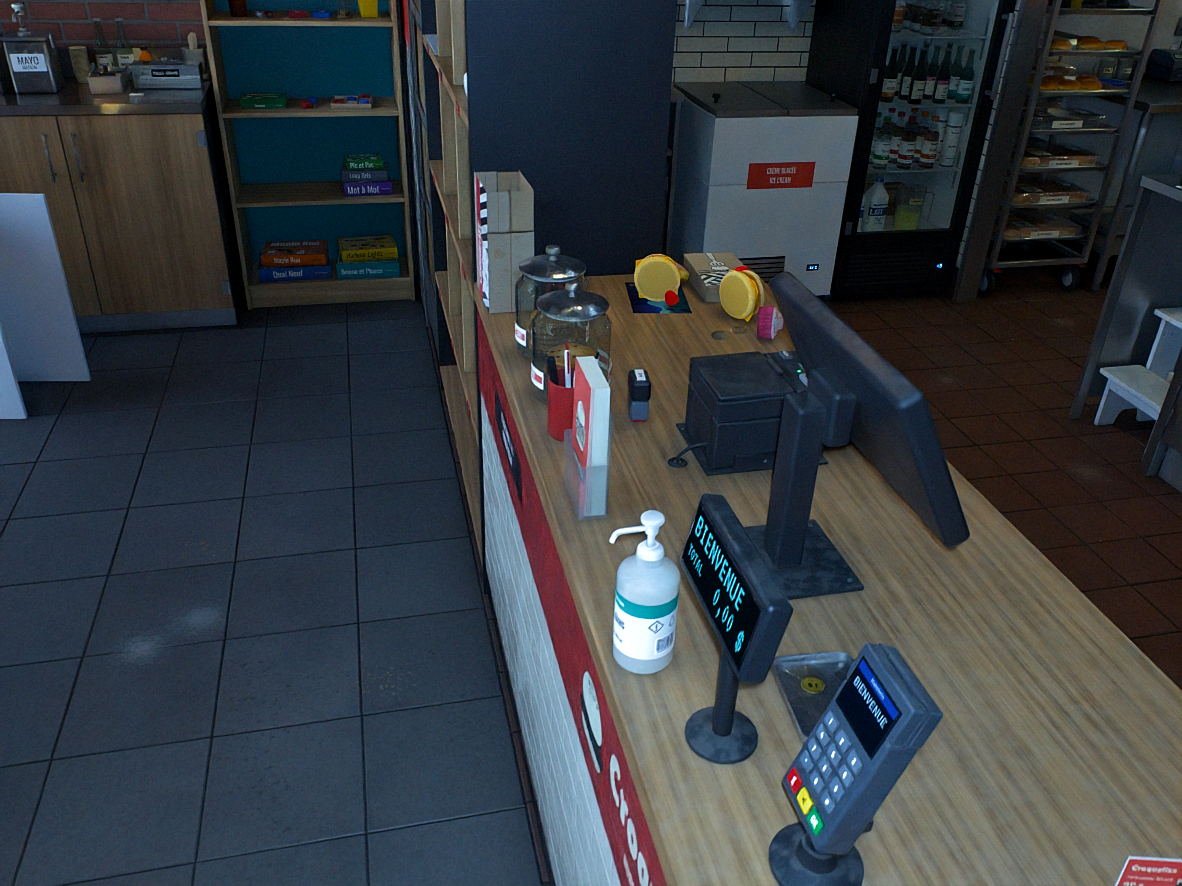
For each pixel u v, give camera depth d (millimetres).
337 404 3585
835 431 1203
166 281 3928
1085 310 4640
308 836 2001
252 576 2714
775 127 4065
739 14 4450
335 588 2682
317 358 3905
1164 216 3323
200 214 3831
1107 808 1004
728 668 1008
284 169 4322
